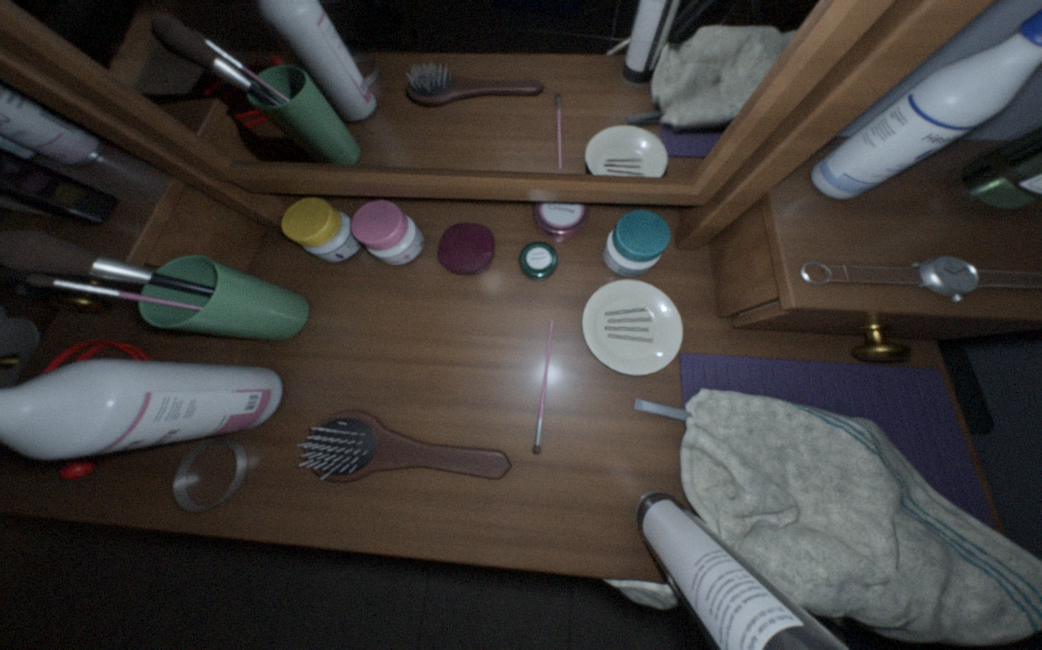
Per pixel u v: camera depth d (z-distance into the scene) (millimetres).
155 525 259
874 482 215
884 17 127
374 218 289
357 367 296
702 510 220
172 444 280
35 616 861
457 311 311
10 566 903
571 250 329
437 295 318
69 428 164
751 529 228
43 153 253
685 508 221
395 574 862
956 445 253
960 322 214
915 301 202
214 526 257
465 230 324
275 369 299
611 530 246
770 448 248
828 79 151
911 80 213
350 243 320
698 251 323
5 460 280
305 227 288
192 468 272
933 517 228
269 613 844
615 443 266
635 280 315
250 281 255
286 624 834
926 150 177
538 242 312
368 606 840
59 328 322
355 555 880
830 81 150
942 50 194
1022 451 678
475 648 803
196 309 247
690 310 302
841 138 247
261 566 880
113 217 249
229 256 313
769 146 190
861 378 273
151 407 190
